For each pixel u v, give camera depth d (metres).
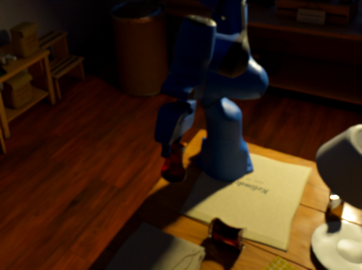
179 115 0.938
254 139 2.819
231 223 1.262
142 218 1.316
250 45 3.779
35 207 2.476
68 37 4.203
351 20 2.946
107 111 3.309
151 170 2.654
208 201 1.348
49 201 2.507
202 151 1.464
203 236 1.233
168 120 0.938
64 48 3.791
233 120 1.356
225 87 1.308
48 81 3.398
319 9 2.948
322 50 3.433
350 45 3.297
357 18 2.973
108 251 1.221
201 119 3.084
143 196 2.464
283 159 1.486
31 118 3.334
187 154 1.564
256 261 1.143
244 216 1.281
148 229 1.223
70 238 2.249
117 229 2.269
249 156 1.502
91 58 4.194
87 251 2.164
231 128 1.363
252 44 3.765
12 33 3.206
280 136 2.818
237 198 1.347
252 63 1.312
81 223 2.332
